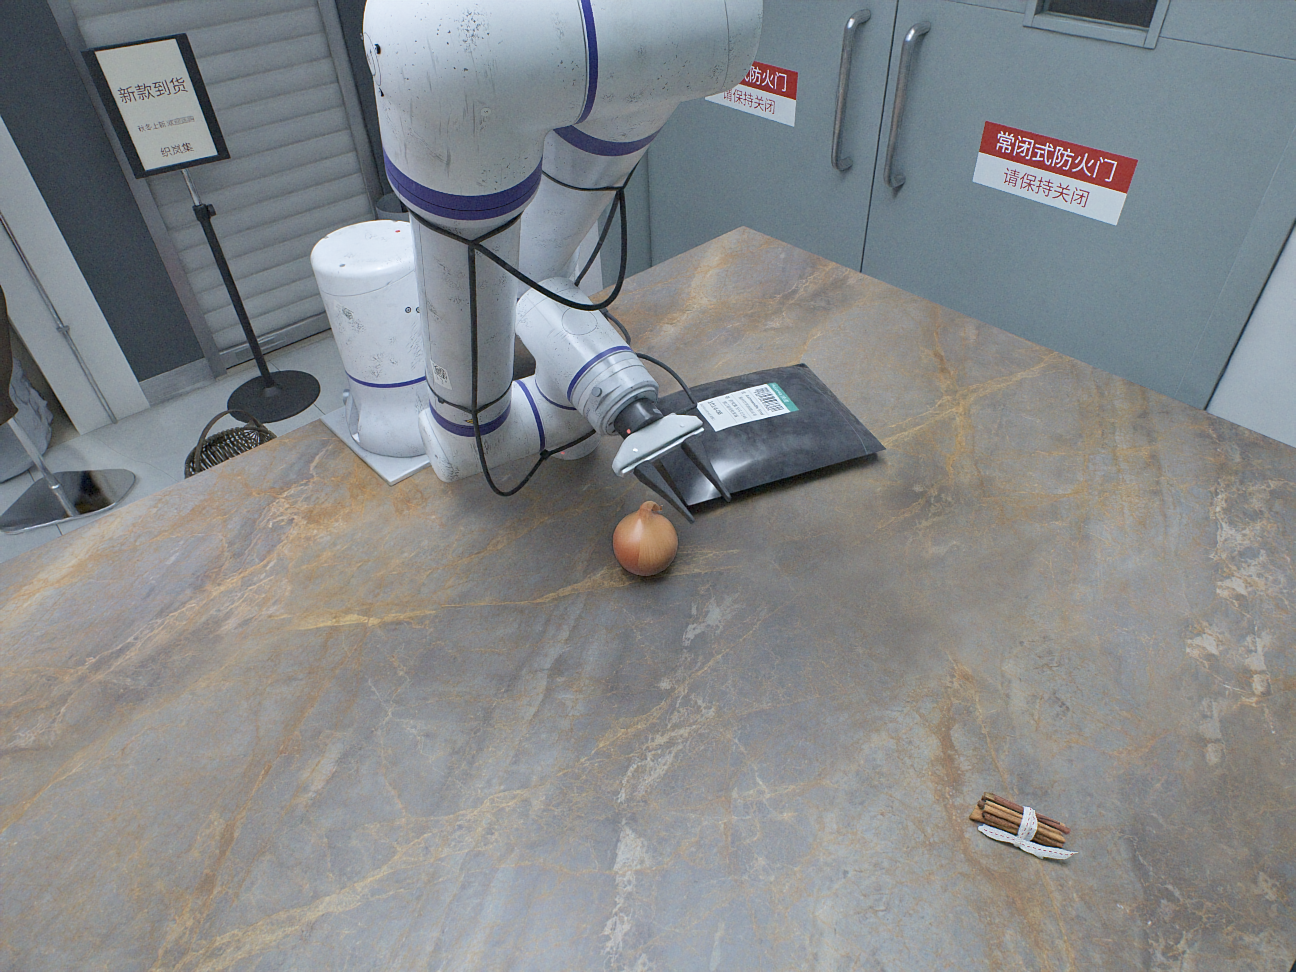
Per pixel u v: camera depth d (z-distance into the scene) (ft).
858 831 2.630
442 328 2.758
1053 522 3.625
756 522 3.680
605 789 2.761
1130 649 3.116
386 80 1.918
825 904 2.468
